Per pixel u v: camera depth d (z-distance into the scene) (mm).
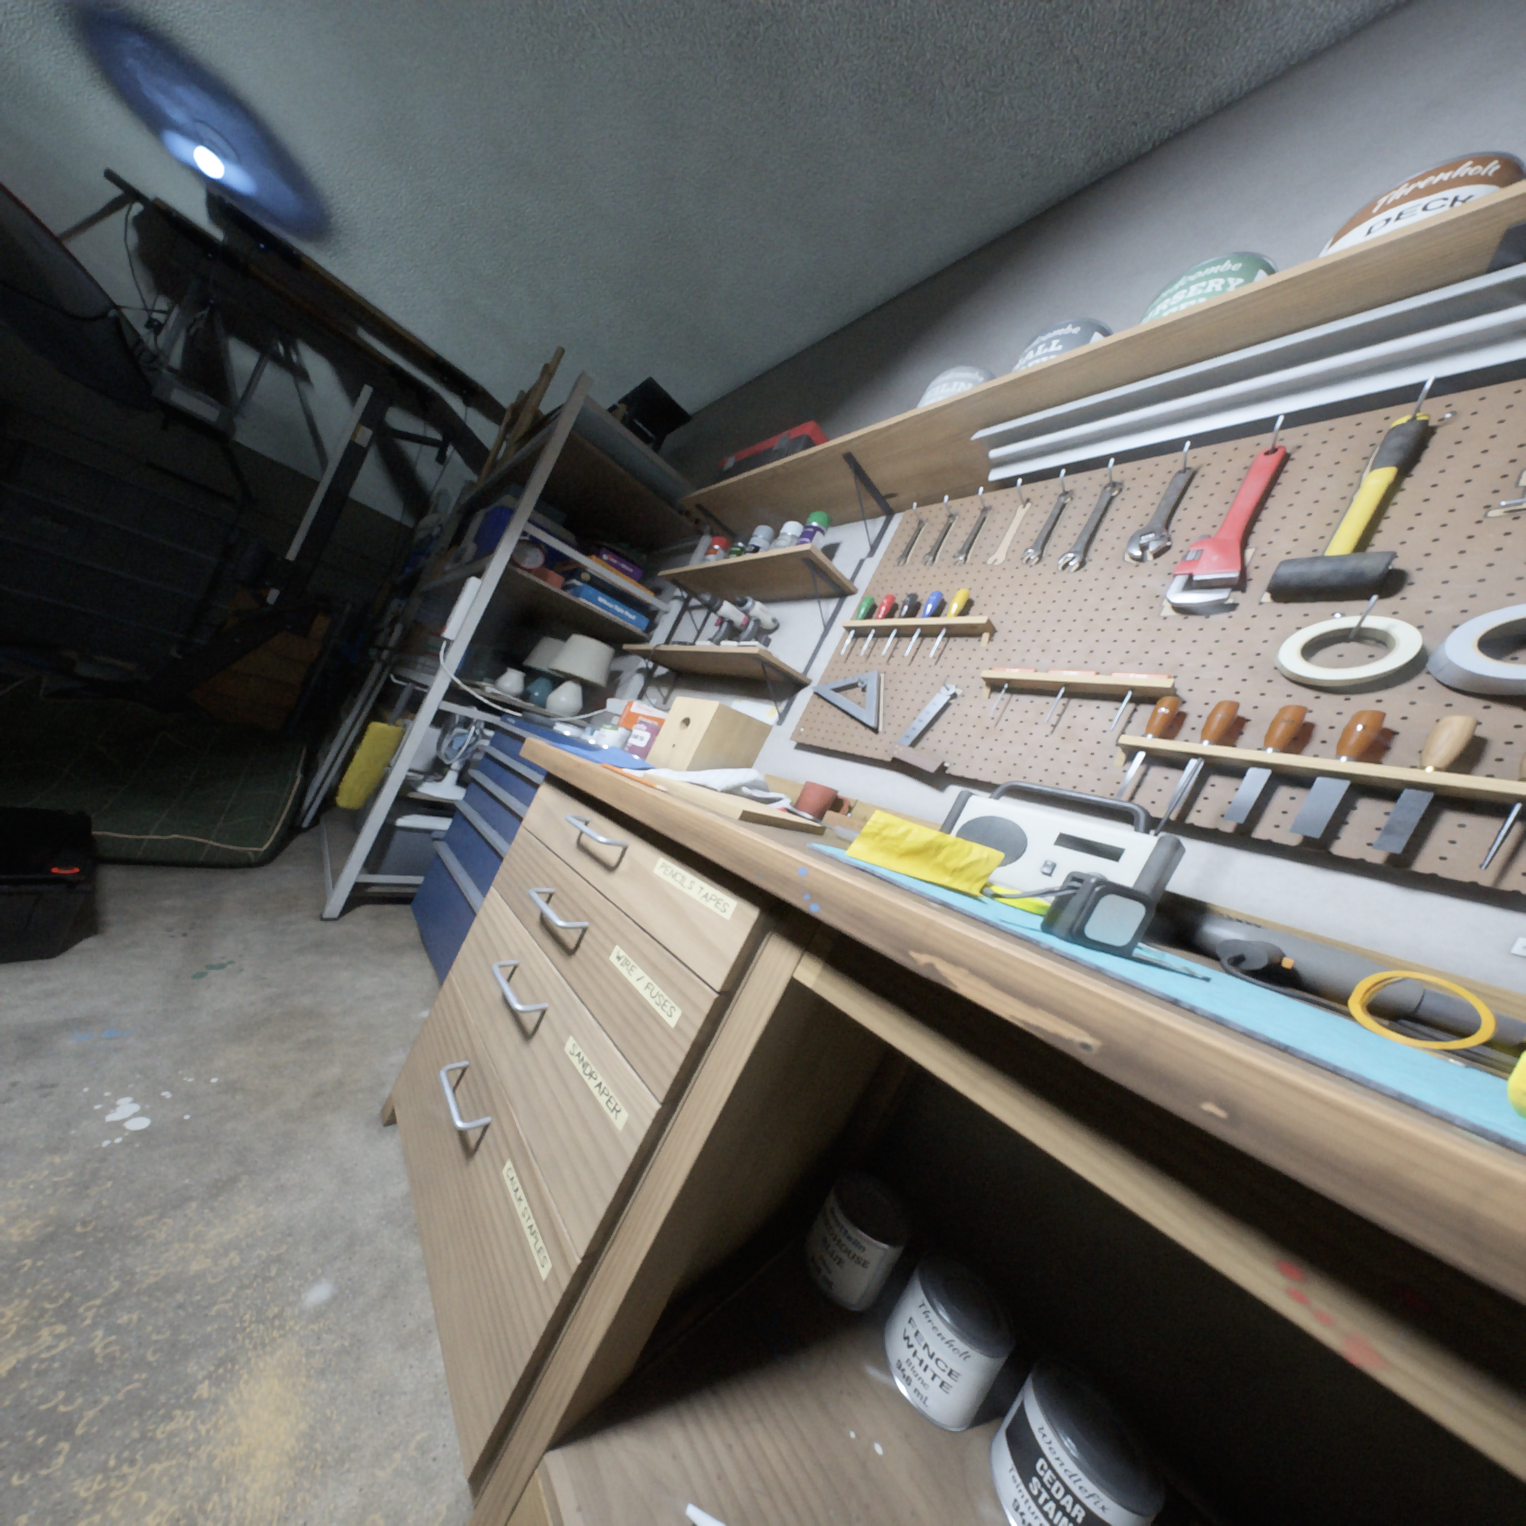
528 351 2332
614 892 560
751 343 1919
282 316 2632
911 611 1068
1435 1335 174
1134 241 1061
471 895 1097
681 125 1320
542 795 770
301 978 1134
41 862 952
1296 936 551
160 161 1918
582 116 1366
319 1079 886
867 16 1044
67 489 4199
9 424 3929
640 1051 454
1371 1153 167
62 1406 459
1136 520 840
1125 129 1090
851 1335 577
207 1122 752
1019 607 932
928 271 1485
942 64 1078
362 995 1140
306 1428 490
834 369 1691
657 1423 451
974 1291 578
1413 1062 271
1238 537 710
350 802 1336
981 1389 514
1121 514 860
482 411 2945
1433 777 514
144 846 1372
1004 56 1041
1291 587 649
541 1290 444
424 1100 717
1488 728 533
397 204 1794
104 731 1669
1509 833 485
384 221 1879
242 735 1965
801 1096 605
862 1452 475
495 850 1139
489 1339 470
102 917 1133
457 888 1226
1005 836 648
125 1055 819
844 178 1326
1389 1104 183
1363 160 819
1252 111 974
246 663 2359
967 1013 303
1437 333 579
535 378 2507
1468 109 746
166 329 3113
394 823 1505
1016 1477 467
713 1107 404
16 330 2982
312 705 4409
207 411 2635
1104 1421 481
